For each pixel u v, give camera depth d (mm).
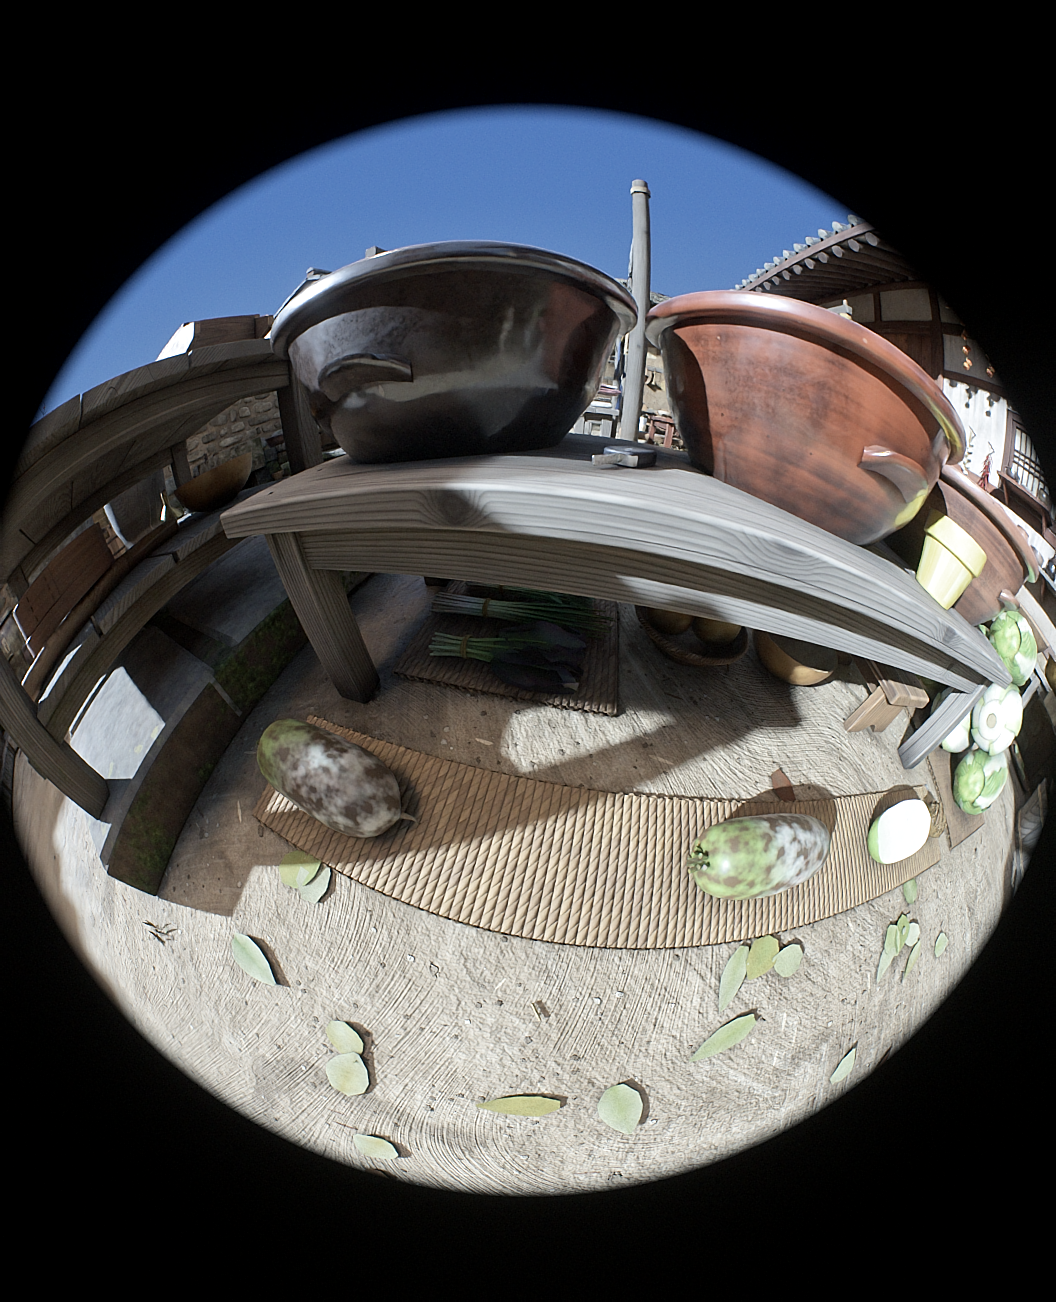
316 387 168
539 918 245
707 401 193
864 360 56
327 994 147
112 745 178
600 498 160
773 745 395
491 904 255
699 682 496
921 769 281
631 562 224
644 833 311
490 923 239
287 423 415
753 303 83
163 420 146
